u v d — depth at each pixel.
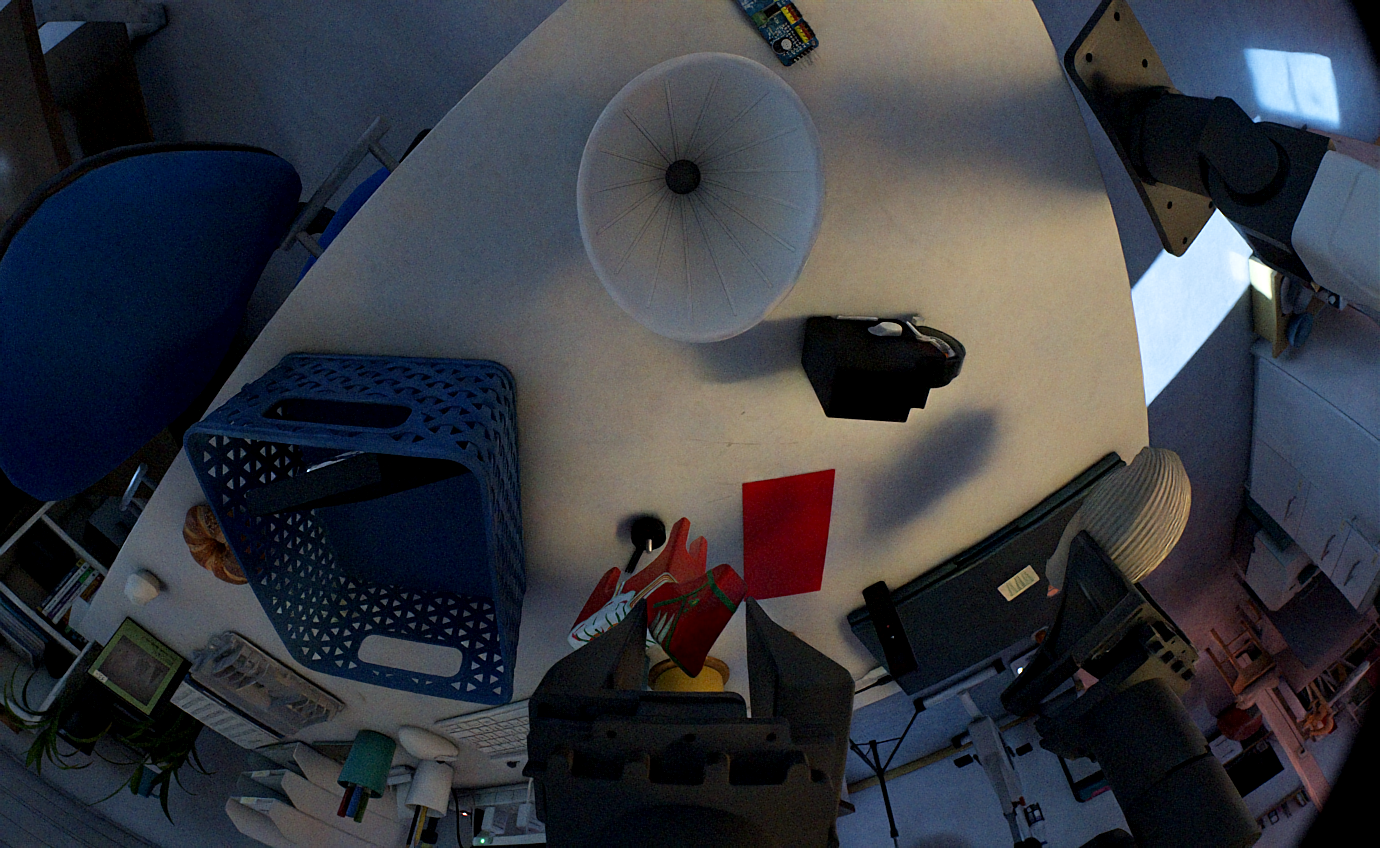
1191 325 0.963
